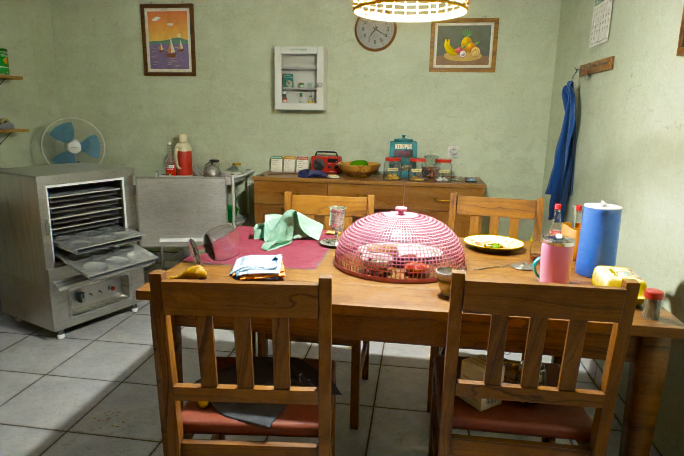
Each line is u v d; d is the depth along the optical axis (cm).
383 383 251.3
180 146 396.1
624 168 230.6
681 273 177.0
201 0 388.8
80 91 418.7
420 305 144.5
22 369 259.1
